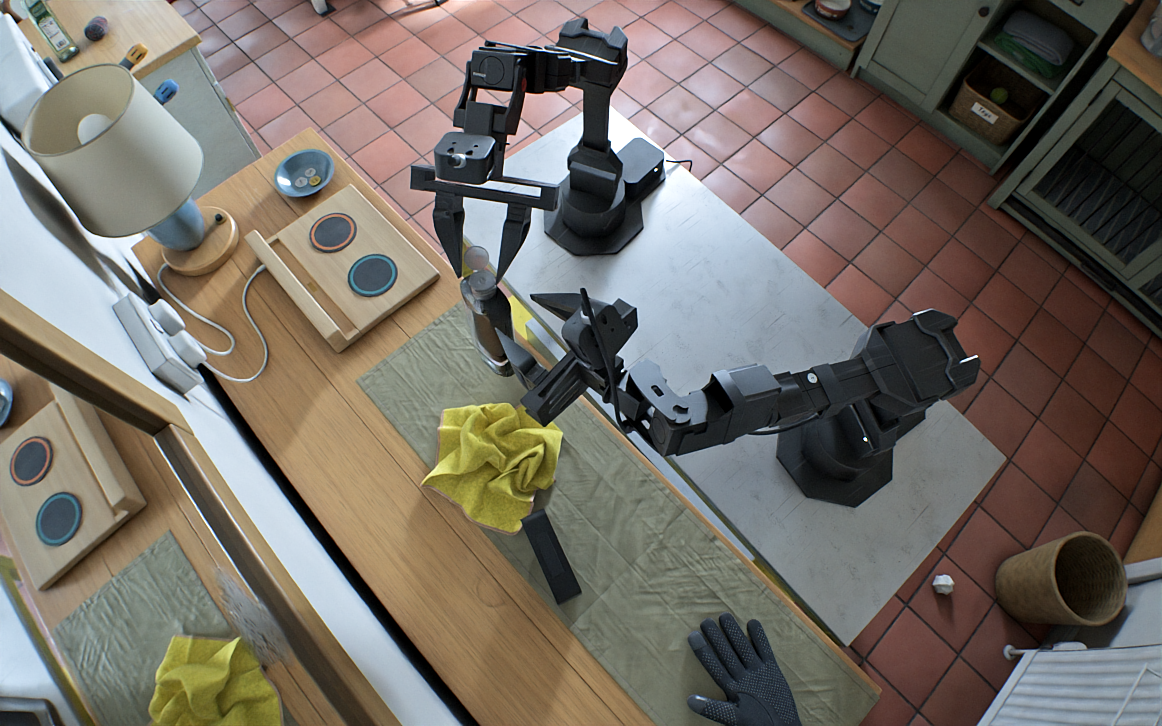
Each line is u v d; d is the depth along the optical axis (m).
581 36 0.841
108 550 0.360
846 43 2.386
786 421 0.604
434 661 0.857
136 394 0.579
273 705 0.402
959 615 1.618
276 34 2.578
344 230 1.137
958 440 1.062
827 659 0.860
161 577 0.398
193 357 0.834
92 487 0.398
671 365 1.119
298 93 2.418
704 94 2.420
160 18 1.480
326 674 0.525
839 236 2.140
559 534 0.933
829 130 2.351
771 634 0.875
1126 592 1.368
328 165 1.207
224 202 1.193
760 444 1.058
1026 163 1.990
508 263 0.640
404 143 2.300
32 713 0.206
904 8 2.094
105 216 0.873
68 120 0.886
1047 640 1.571
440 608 0.888
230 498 0.619
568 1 2.659
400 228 1.166
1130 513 1.730
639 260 1.212
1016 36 1.908
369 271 1.100
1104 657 1.147
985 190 2.245
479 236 1.233
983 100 2.123
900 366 0.653
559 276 1.195
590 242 1.218
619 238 1.223
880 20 2.191
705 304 1.172
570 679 0.850
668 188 1.287
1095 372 1.931
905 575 0.967
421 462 0.978
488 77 0.581
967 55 2.025
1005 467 1.797
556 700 0.838
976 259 2.110
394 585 0.900
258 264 1.131
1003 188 2.121
